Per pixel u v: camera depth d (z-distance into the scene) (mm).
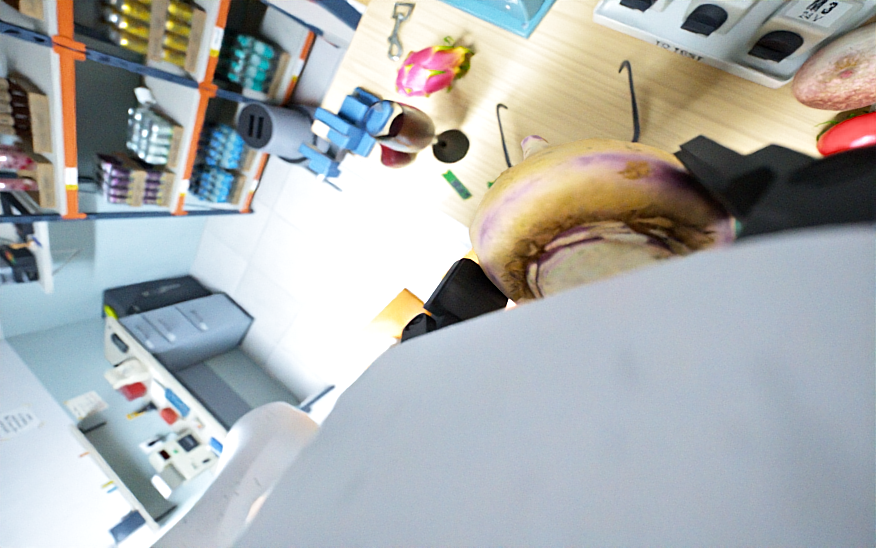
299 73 1665
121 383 1874
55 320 2280
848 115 330
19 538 1494
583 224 78
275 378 2753
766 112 356
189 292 2659
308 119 1489
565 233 86
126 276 2396
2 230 1612
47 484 1673
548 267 88
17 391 1929
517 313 51
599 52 405
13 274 1589
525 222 91
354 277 1947
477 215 115
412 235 1662
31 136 1211
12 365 2024
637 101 403
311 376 2494
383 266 1816
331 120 525
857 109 327
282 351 2570
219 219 2394
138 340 1987
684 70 375
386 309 722
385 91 552
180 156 1542
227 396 2416
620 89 407
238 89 1749
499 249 101
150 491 1829
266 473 385
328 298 2116
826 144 316
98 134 1572
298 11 1013
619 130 421
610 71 406
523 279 103
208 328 2285
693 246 83
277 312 2431
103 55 1067
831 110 305
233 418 2306
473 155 518
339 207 1827
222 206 2327
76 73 1349
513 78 458
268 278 2348
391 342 734
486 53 463
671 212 80
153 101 1482
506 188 99
